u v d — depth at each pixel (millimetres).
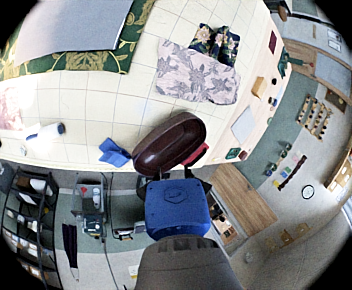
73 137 298
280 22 758
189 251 69
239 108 585
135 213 1660
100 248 899
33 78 108
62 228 746
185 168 260
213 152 736
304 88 1046
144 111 370
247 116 654
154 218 128
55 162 299
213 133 586
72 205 886
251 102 600
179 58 298
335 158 518
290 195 1285
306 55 688
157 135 343
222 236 5699
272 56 426
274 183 1630
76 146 321
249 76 445
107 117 325
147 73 297
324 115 739
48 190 902
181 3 169
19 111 111
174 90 358
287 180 1406
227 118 562
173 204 148
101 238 1040
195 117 358
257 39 313
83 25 108
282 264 546
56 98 200
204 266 53
